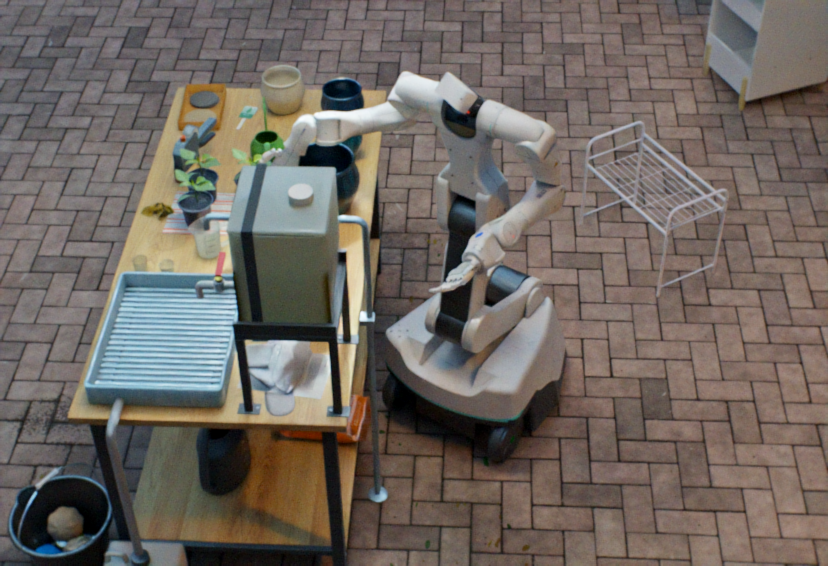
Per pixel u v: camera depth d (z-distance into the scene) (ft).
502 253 12.589
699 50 22.064
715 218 18.701
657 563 14.268
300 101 15.808
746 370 16.429
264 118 15.055
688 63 21.788
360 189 14.731
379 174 19.631
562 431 15.723
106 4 23.593
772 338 16.853
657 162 19.725
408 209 18.991
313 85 21.479
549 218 18.776
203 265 13.799
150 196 14.707
